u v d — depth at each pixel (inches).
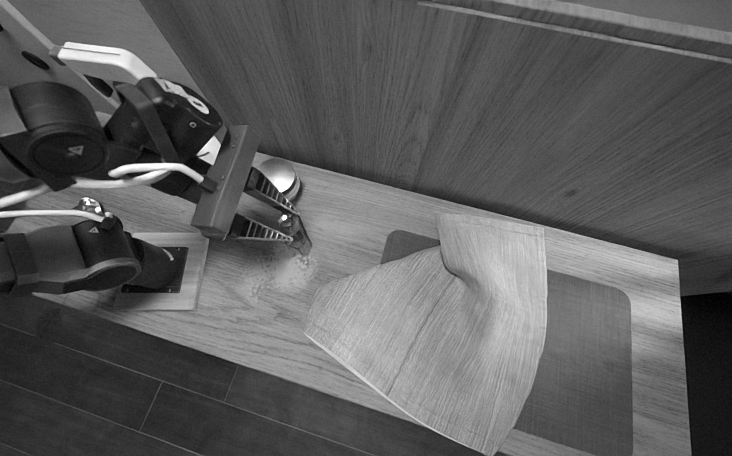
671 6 9.42
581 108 12.79
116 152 10.62
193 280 19.86
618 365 18.34
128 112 10.74
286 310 19.67
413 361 18.36
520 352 18.51
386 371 18.22
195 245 20.68
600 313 19.38
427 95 14.54
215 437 47.88
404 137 18.02
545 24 10.38
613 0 9.70
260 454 47.07
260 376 50.82
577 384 18.00
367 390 18.05
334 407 49.18
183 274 20.00
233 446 47.45
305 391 50.00
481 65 12.28
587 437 17.09
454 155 18.24
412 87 14.35
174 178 12.72
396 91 14.86
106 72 13.80
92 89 27.88
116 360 51.82
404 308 19.37
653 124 12.52
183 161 12.75
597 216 19.89
